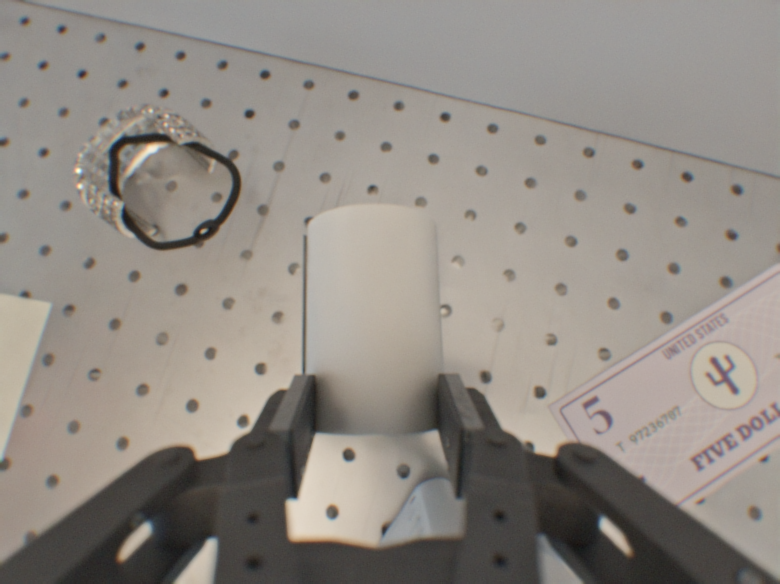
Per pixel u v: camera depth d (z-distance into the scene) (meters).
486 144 0.208
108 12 0.223
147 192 0.207
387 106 0.213
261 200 0.205
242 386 0.187
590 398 0.181
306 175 0.207
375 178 0.205
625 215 0.199
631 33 0.152
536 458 0.098
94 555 0.067
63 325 0.194
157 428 0.184
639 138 0.203
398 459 0.179
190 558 0.090
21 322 0.195
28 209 0.207
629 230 0.197
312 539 0.071
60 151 0.213
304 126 0.212
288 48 0.212
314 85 0.217
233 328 0.192
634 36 0.153
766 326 0.186
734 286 0.191
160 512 0.086
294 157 0.209
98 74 0.222
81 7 0.224
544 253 0.196
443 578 0.063
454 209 0.201
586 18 0.151
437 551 0.069
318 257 0.150
